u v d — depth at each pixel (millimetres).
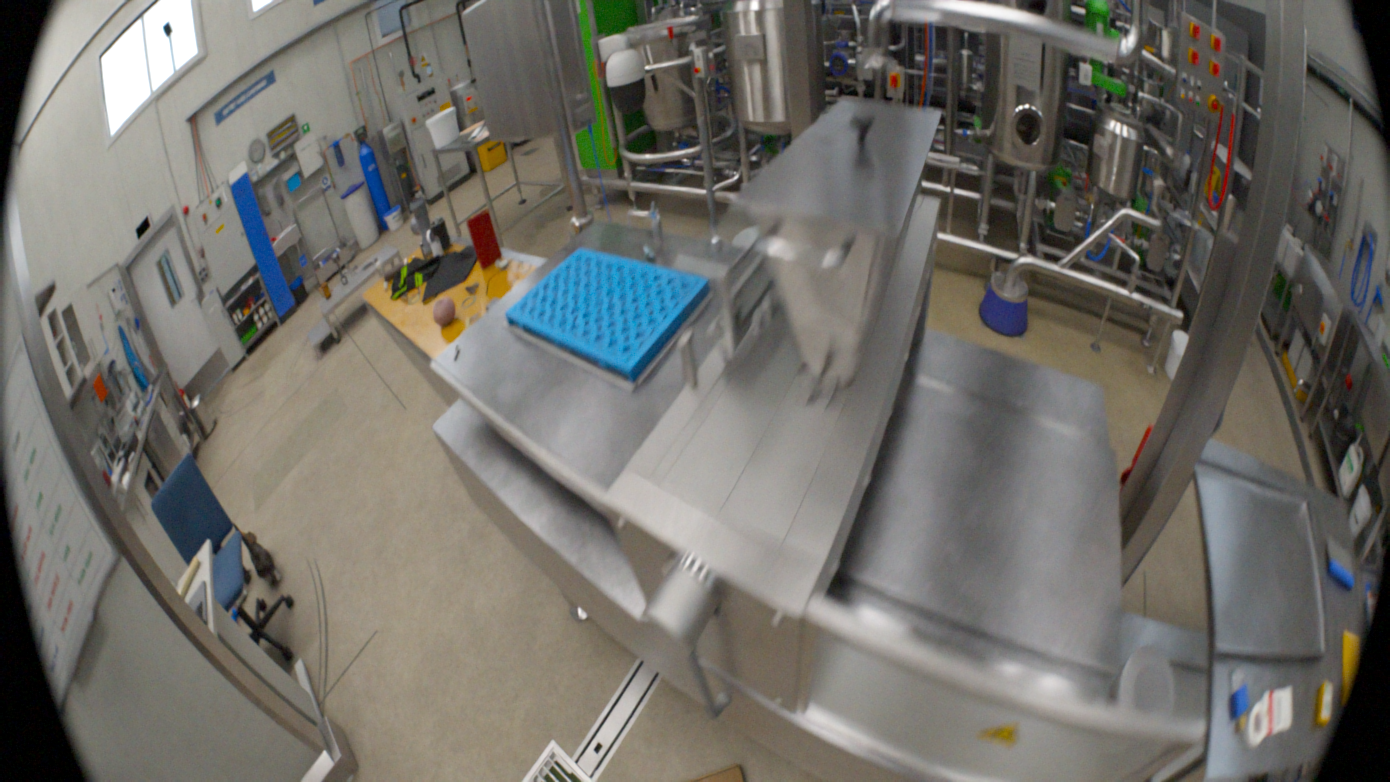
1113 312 2132
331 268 4906
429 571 1739
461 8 6088
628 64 2730
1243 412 1241
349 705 1243
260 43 3369
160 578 492
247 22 3065
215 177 3273
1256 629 239
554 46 1309
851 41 6704
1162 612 940
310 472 2286
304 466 2335
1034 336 2152
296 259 4716
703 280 1043
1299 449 797
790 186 477
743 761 1137
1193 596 889
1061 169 2404
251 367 3715
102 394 1015
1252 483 413
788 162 530
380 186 5477
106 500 316
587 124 1486
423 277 1738
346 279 3683
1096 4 1509
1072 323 2153
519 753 1192
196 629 583
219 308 3481
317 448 2453
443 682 1369
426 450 2307
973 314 2378
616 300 1045
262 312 4066
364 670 1371
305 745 891
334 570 1739
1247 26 1441
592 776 1156
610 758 1182
